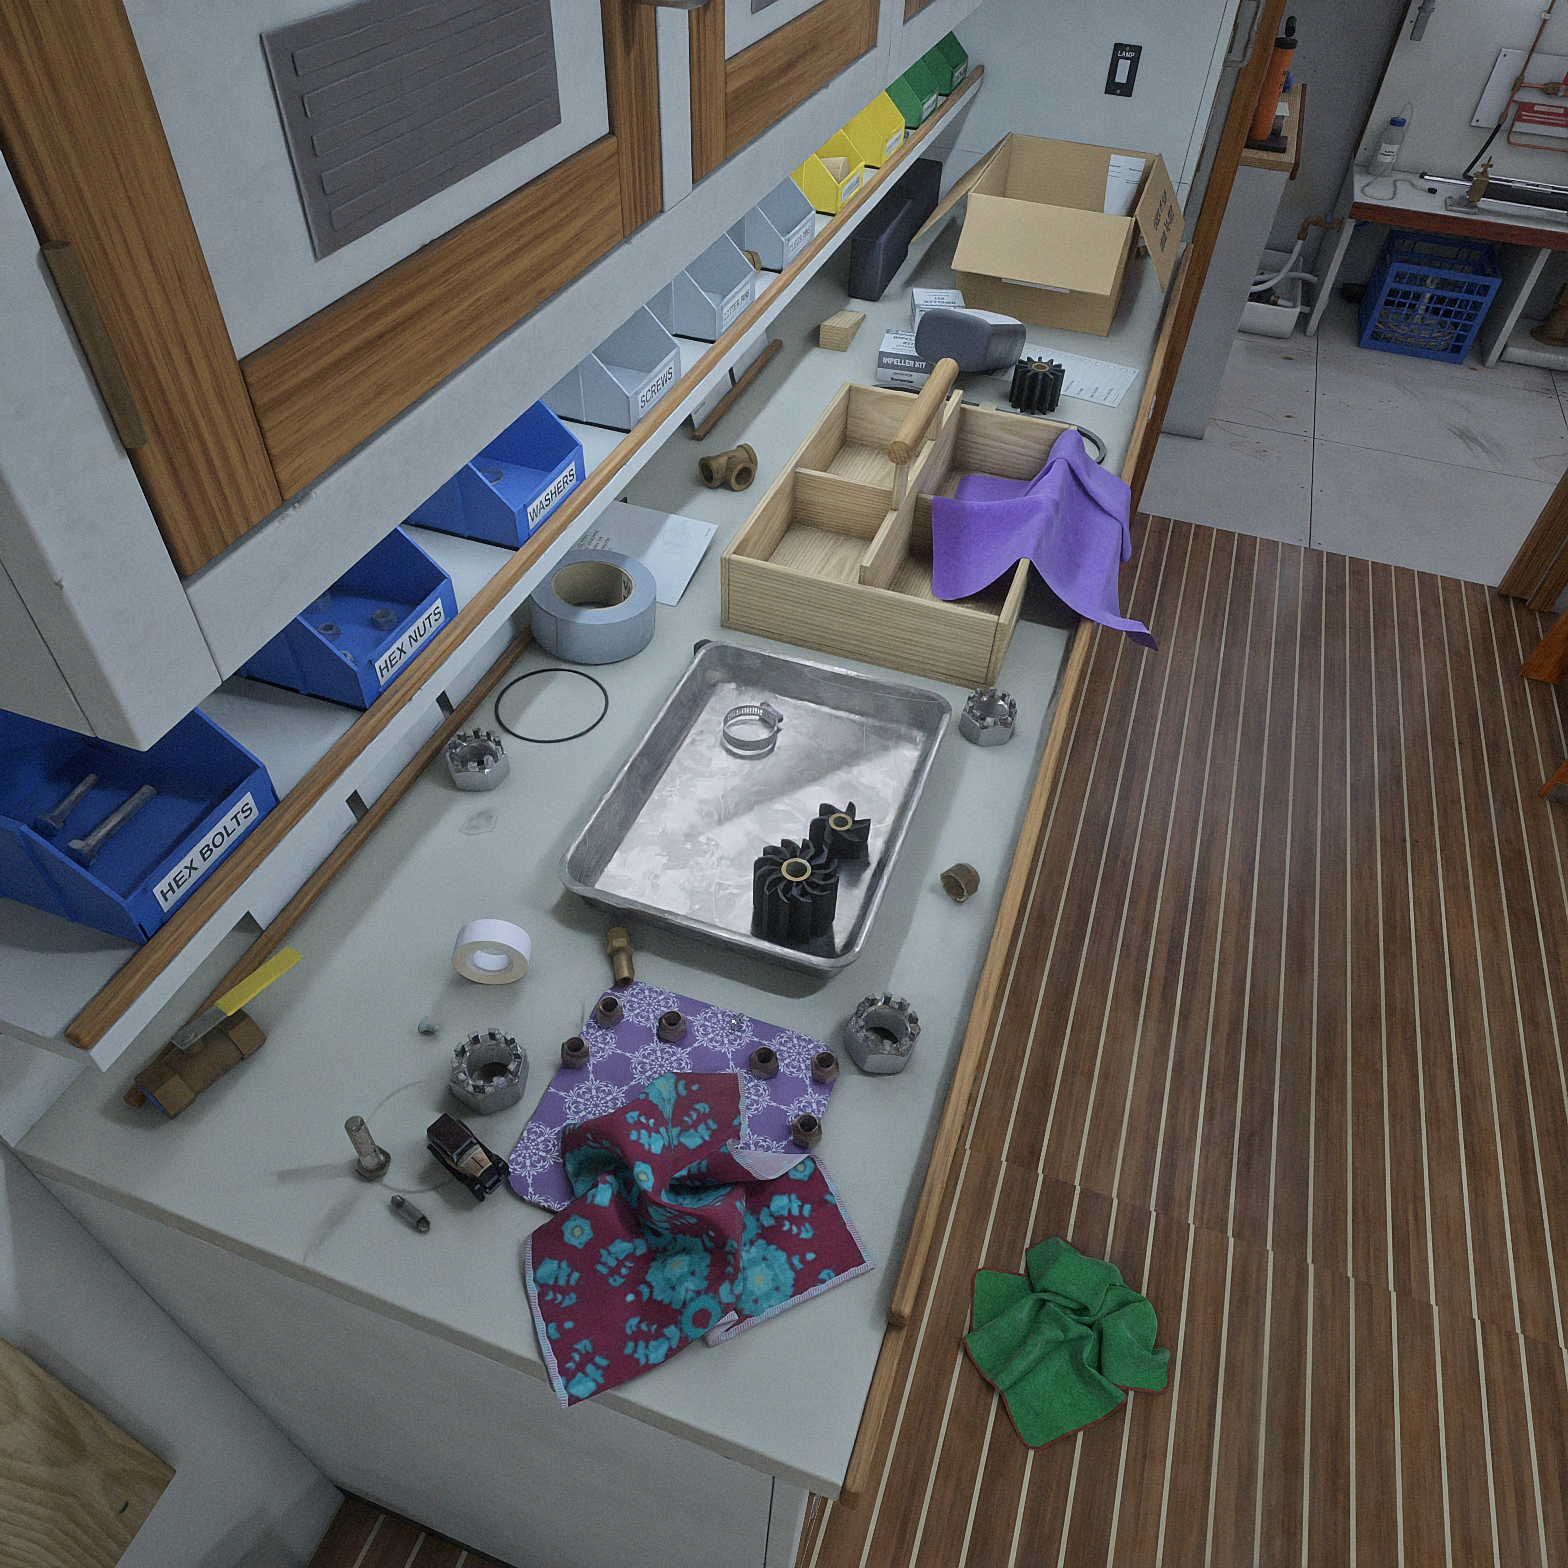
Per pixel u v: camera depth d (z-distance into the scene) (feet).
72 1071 2.474
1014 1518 4.516
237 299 1.065
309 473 1.203
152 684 1.073
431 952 2.765
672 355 3.327
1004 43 6.052
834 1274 2.249
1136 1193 5.499
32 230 0.845
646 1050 2.578
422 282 1.299
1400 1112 5.866
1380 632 8.817
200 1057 2.423
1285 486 10.346
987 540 3.843
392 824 3.055
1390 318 12.282
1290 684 8.319
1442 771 7.718
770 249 4.034
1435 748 7.882
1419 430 11.227
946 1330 5.014
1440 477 10.578
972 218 5.200
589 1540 3.248
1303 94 10.650
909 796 3.181
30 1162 2.408
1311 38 12.255
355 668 2.269
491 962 2.695
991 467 4.414
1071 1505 4.555
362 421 1.263
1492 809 7.476
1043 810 3.103
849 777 3.246
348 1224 2.287
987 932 2.875
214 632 1.132
